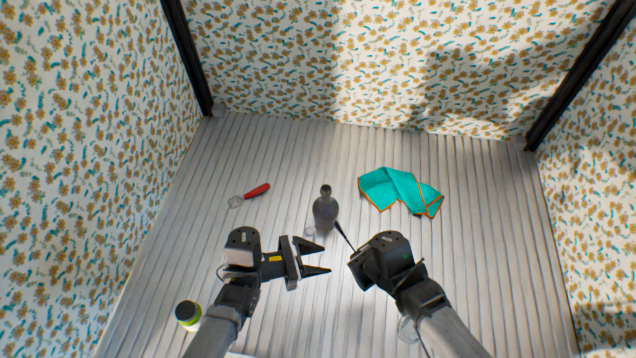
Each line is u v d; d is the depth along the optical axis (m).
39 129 0.650
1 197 0.592
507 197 1.138
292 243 0.775
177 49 1.098
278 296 0.955
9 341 0.634
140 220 1.011
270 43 1.081
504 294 0.956
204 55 1.154
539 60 0.995
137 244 1.010
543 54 0.978
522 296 0.965
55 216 0.711
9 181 0.603
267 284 0.973
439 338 0.529
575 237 0.953
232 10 1.009
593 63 0.936
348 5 0.949
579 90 1.008
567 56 0.972
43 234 0.686
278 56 1.116
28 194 0.643
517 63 1.013
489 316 0.925
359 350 0.879
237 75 1.203
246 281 0.677
